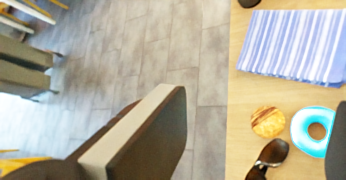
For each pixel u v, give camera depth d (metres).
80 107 2.432
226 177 0.554
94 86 2.384
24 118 3.088
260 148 0.527
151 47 2.051
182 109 0.067
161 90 0.062
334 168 0.055
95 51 2.532
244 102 0.575
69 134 2.424
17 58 2.467
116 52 2.317
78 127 2.366
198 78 1.692
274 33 0.564
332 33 0.492
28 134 2.919
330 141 0.059
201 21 1.806
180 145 0.068
